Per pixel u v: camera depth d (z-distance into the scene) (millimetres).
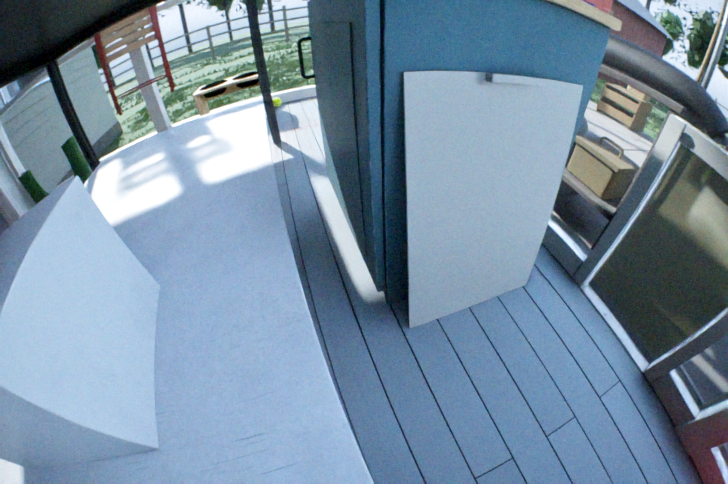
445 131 338
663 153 363
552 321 628
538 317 635
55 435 119
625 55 405
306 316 357
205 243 437
